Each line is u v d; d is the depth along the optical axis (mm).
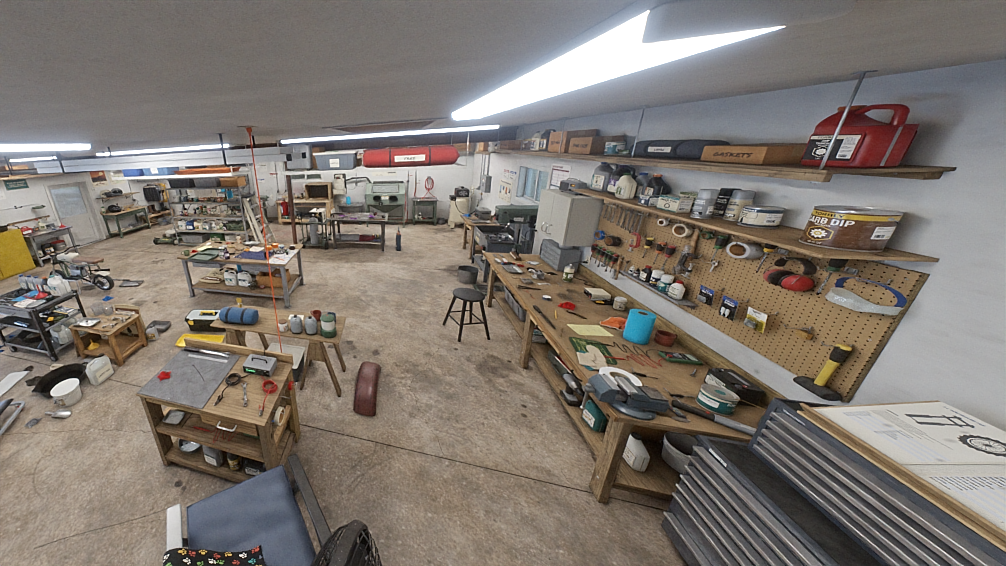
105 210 8070
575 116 2726
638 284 2268
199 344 2236
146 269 5691
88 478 1999
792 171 1162
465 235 5643
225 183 6188
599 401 1577
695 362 1740
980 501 779
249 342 3323
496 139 4663
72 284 5201
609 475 1627
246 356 2124
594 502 1704
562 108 1740
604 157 2207
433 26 371
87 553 1617
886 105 1030
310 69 538
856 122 1090
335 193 7959
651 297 2152
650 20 311
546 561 1481
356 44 420
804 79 1098
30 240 5988
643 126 2224
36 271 5942
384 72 595
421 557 1522
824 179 1077
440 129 3357
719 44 349
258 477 1591
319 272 5073
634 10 332
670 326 1980
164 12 293
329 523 1682
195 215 6809
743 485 1143
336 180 7867
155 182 9774
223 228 6602
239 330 2687
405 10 321
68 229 6673
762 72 880
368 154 4157
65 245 7110
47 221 6742
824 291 1268
